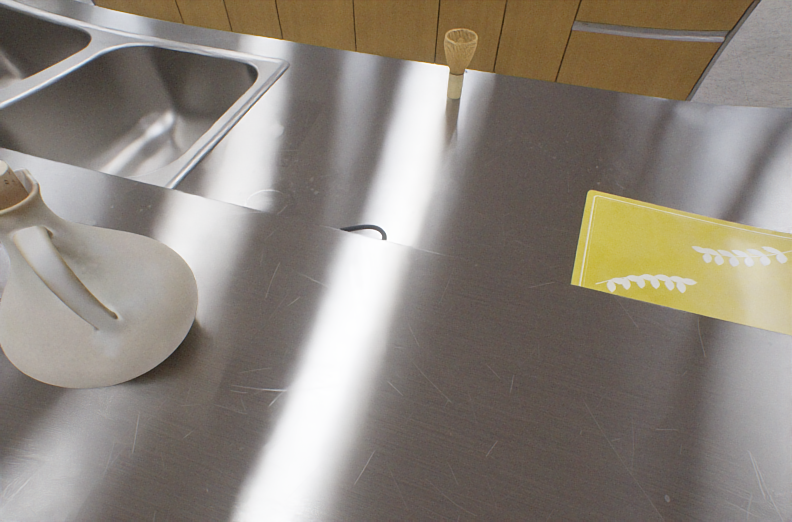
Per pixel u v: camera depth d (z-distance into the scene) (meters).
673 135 0.773
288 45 0.988
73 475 0.291
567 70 2.098
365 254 0.409
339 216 0.650
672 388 0.327
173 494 0.282
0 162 0.234
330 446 0.300
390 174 0.711
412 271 0.396
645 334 0.356
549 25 1.981
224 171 0.713
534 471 0.291
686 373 0.334
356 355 0.343
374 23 2.213
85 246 0.269
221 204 0.451
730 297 0.551
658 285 0.563
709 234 0.618
